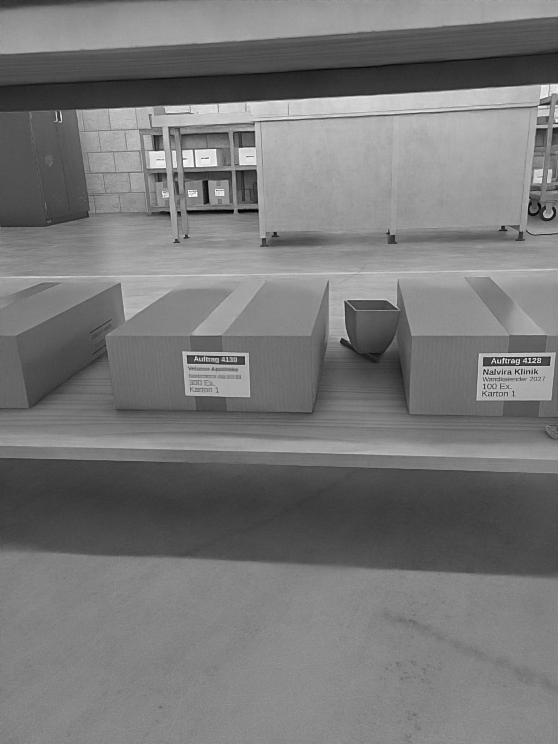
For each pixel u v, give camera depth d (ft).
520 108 12.307
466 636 2.525
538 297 3.497
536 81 3.952
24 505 3.627
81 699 2.305
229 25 2.058
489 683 2.304
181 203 15.665
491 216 13.018
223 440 2.802
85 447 2.791
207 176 24.017
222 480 3.812
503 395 2.906
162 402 3.153
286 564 3.004
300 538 3.203
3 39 2.167
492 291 3.688
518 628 2.558
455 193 12.962
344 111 12.670
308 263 11.489
